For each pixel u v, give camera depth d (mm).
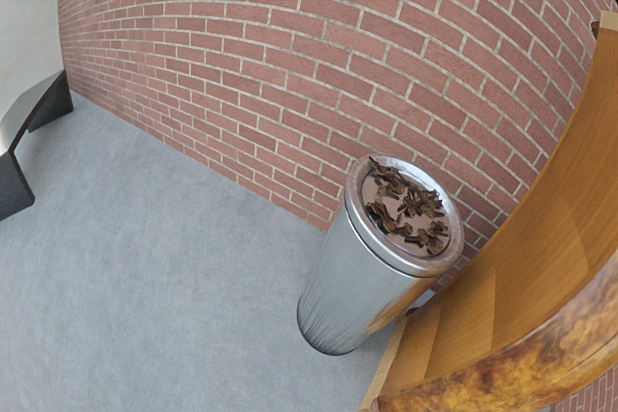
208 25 781
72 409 416
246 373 751
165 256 954
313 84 782
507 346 262
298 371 789
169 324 790
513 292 318
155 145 1362
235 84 913
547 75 351
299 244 1128
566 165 242
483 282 452
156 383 640
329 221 1134
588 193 165
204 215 1124
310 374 788
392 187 530
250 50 792
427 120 673
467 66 508
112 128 1409
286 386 747
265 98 897
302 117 881
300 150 975
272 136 994
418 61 580
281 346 837
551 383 150
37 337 500
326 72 736
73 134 1308
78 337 614
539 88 393
